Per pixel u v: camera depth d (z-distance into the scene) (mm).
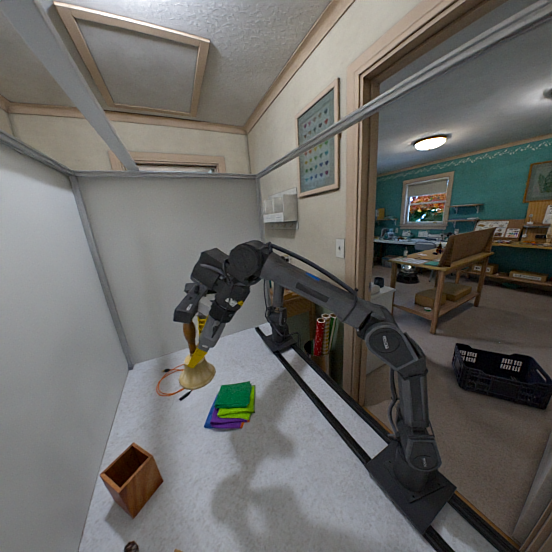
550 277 2994
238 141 2131
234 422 612
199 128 1929
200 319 557
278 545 366
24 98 1284
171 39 992
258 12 909
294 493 444
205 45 1051
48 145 1471
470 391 1484
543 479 672
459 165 3751
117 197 775
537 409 1288
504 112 2052
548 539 571
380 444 532
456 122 2271
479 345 1977
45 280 469
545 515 615
